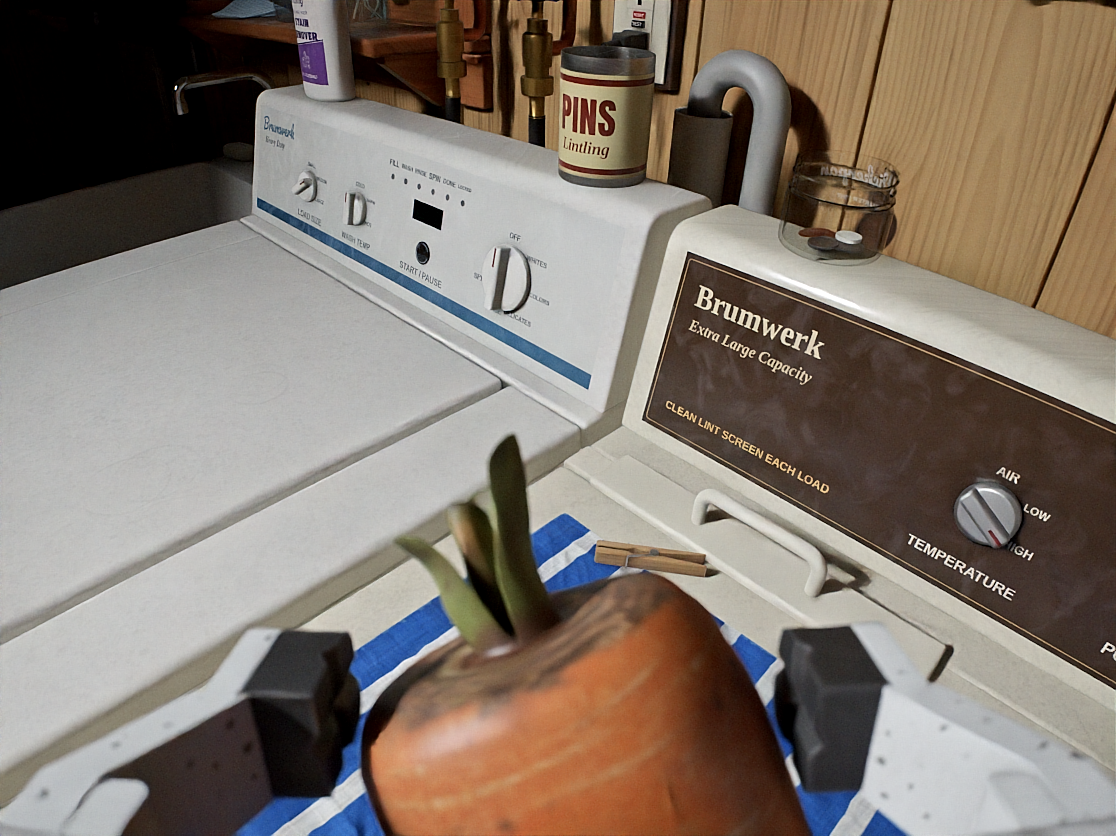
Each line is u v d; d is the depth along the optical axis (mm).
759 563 448
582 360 589
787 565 447
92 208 1252
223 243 873
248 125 1454
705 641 93
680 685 85
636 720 80
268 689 84
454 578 99
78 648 380
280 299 737
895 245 604
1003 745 71
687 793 79
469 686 86
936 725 78
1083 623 368
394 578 438
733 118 664
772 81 556
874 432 433
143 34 1680
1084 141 465
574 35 713
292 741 86
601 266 554
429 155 670
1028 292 539
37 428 541
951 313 401
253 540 458
